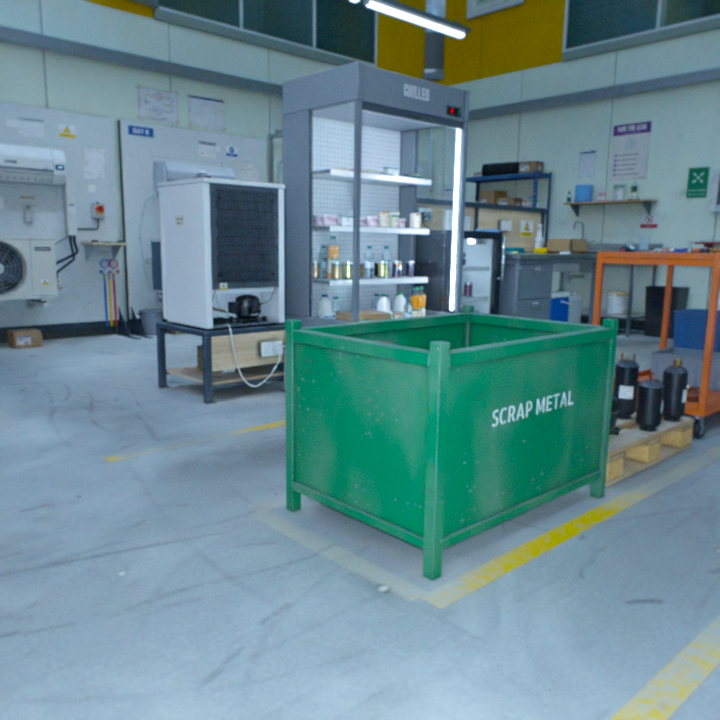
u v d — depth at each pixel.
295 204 4.264
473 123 8.870
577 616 1.709
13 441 3.115
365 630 1.631
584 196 7.637
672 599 1.800
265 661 1.507
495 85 8.565
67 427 3.357
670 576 1.925
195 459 2.888
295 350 2.243
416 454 1.881
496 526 2.243
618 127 7.459
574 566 1.973
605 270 7.744
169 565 1.944
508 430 2.050
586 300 7.954
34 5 5.846
